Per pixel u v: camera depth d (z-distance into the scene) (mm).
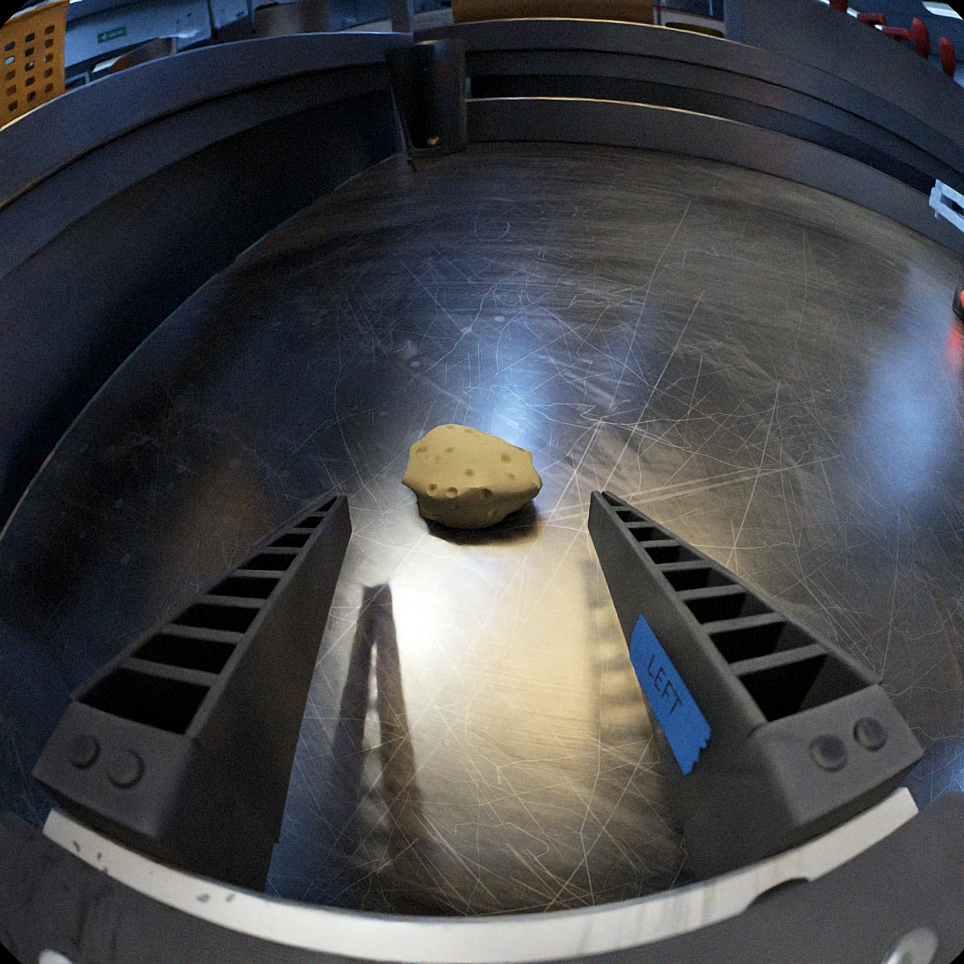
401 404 150
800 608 94
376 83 422
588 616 101
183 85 174
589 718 86
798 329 169
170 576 114
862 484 115
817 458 123
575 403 144
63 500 139
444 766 82
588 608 102
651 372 152
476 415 144
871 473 117
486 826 73
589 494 122
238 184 342
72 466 152
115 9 915
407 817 75
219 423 155
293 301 210
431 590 108
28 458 199
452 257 222
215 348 191
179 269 309
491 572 110
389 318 186
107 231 222
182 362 189
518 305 185
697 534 111
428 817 75
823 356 156
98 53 1125
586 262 209
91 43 989
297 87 301
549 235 234
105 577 114
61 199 140
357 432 144
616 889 62
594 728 85
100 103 121
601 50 376
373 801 77
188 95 183
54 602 108
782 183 368
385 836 72
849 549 102
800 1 210
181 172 269
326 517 86
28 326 179
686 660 52
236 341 192
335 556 88
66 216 150
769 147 365
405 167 393
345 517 97
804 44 269
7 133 70
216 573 114
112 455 152
